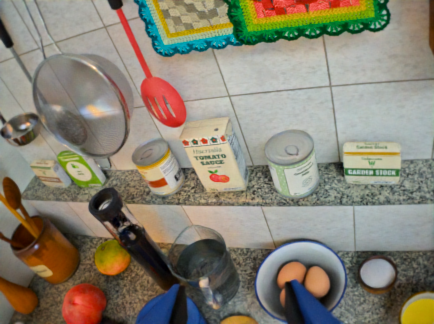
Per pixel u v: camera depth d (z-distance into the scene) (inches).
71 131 24.18
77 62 21.25
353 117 19.66
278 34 15.34
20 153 31.83
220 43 16.71
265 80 19.40
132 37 17.67
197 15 16.07
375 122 19.49
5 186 23.39
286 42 17.42
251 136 22.69
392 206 20.00
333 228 22.90
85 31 19.69
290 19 14.65
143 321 3.17
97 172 27.38
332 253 22.38
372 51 16.50
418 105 17.90
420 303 18.98
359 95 18.52
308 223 23.13
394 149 18.29
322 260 23.09
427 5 14.04
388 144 18.68
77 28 19.64
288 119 20.97
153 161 22.80
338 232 23.09
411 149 20.14
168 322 3.42
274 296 22.87
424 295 18.84
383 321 20.04
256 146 23.22
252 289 24.63
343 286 20.51
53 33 20.27
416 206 19.49
